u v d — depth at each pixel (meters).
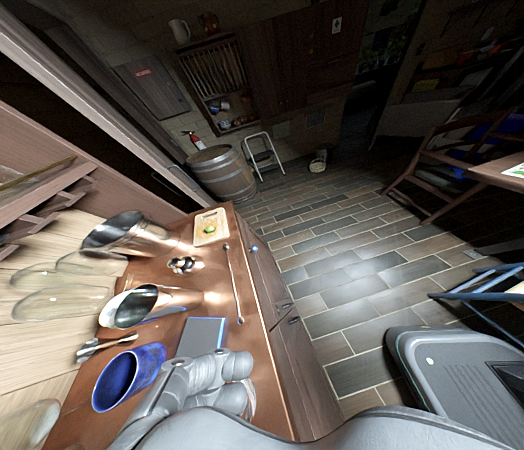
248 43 1.212
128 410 0.263
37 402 0.268
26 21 0.874
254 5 1.209
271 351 0.279
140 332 0.355
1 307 0.283
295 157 2.666
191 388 0.069
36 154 0.336
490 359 0.549
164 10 1.116
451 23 1.672
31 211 0.299
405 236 1.180
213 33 1.170
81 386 0.304
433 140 1.524
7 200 0.242
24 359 0.278
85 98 0.445
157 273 0.474
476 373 0.535
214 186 1.651
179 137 1.866
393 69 4.064
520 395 0.475
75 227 0.451
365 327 0.846
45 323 0.318
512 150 1.604
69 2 0.995
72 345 0.335
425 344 0.611
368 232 1.279
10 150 0.318
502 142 1.232
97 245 0.427
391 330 0.773
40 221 0.244
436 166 1.120
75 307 0.368
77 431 0.258
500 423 0.461
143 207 0.551
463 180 0.948
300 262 1.221
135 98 1.367
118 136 0.487
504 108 1.937
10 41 0.306
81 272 0.411
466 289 0.867
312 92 1.646
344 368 0.753
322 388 0.531
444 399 0.512
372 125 2.865
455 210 1.245
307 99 1.692
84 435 0.253
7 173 0.350
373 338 0.807
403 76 2.013
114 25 1.110
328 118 2.217
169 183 1.139
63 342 0.326
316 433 0.308
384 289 0.957
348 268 1.101
